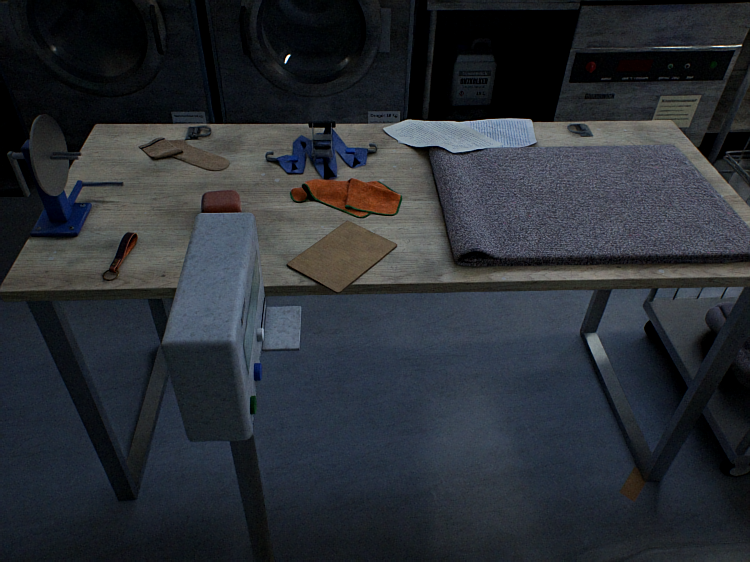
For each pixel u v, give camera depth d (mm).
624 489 1951
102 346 2353
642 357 2367
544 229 1444
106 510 1866
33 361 2292
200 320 776
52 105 2828
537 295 2616
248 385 850
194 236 905
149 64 2679
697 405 1716
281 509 1876
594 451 2052
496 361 2335
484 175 1615
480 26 3600
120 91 2752
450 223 1444
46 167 1324
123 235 1426
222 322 774
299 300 2563
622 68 2982
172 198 1541
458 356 2350
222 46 2692
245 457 1109
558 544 1816
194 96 2831
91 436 1665
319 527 1837
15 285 1292
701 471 2008
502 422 2129
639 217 1487
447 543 1809
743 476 1999
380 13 2608
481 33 3626
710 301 2363
